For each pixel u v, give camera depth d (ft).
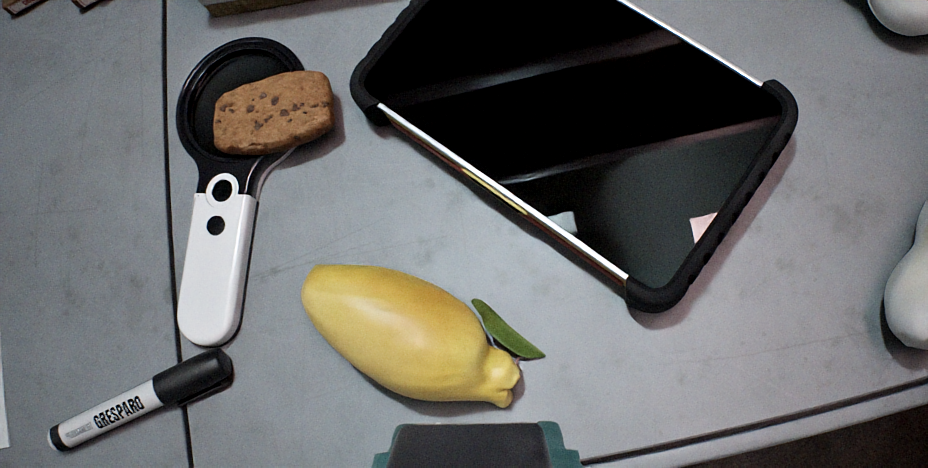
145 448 1.502
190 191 1.634
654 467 1.339
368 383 1.464
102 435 1.525
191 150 1.600
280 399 1.483
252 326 1.532
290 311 1.526
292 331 1.515
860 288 1.354
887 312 1.249
